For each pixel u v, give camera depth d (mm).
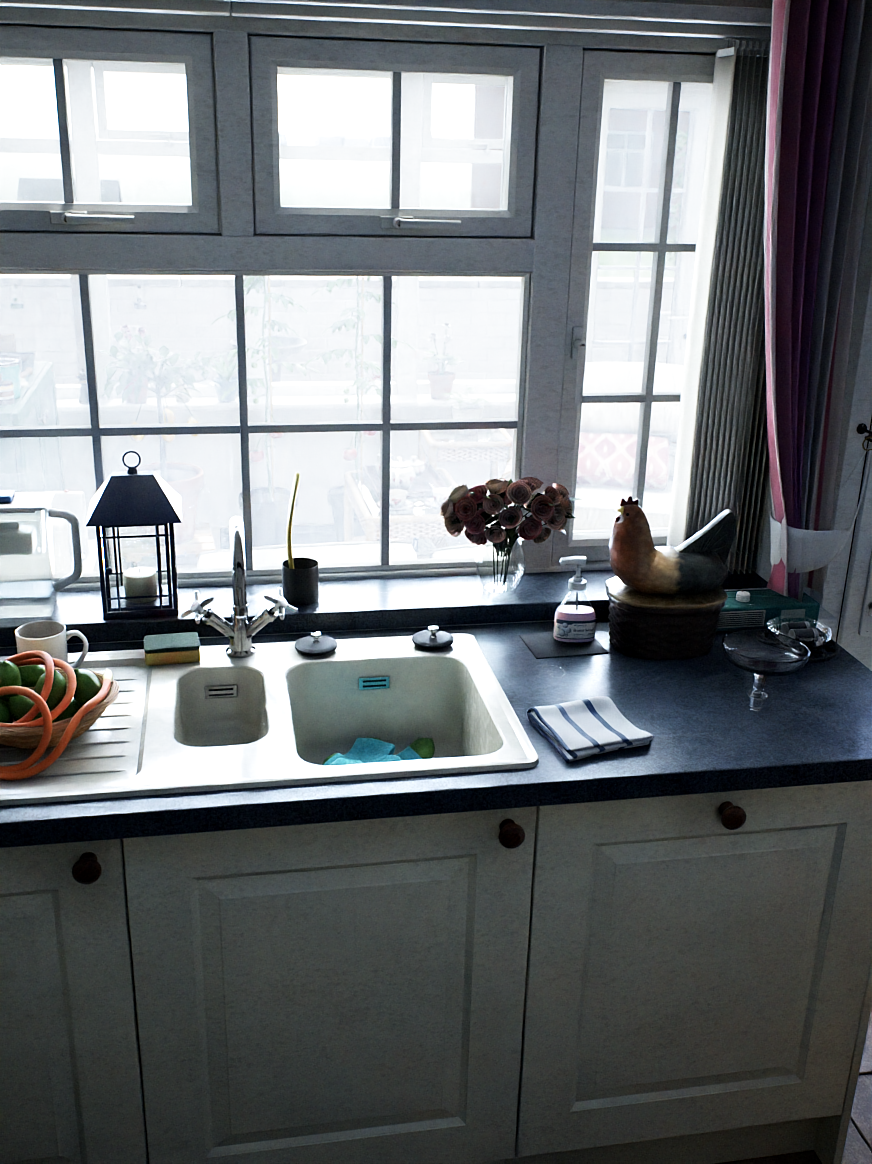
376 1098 1899
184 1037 1786
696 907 1879
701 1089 2032
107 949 1706
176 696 1941
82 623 2118
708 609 2095
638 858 1827
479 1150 1980
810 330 2028
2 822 1573
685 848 1839
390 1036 1859
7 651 2090
